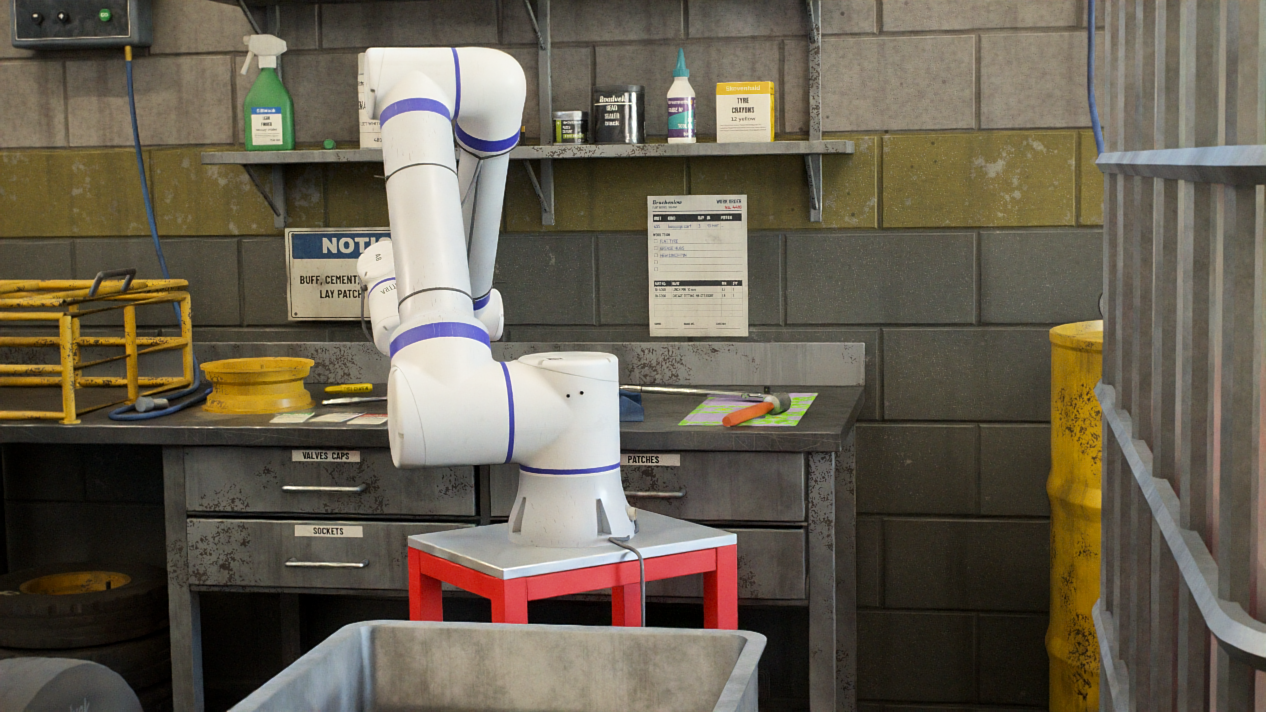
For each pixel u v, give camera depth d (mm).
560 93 3953
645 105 3923
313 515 3458
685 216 3926
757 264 3916
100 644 3715
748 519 3293
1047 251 3807
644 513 3119
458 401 2808
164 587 3836
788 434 3232
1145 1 1218
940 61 3804
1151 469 1130
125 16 4018
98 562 4032
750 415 3338
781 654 3994
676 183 3929
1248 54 766
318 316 4060
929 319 3864
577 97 3948
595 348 3960
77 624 3691
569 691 2080
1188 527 944
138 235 4158
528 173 3814
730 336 3942
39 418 3517
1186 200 932
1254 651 737
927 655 3937
